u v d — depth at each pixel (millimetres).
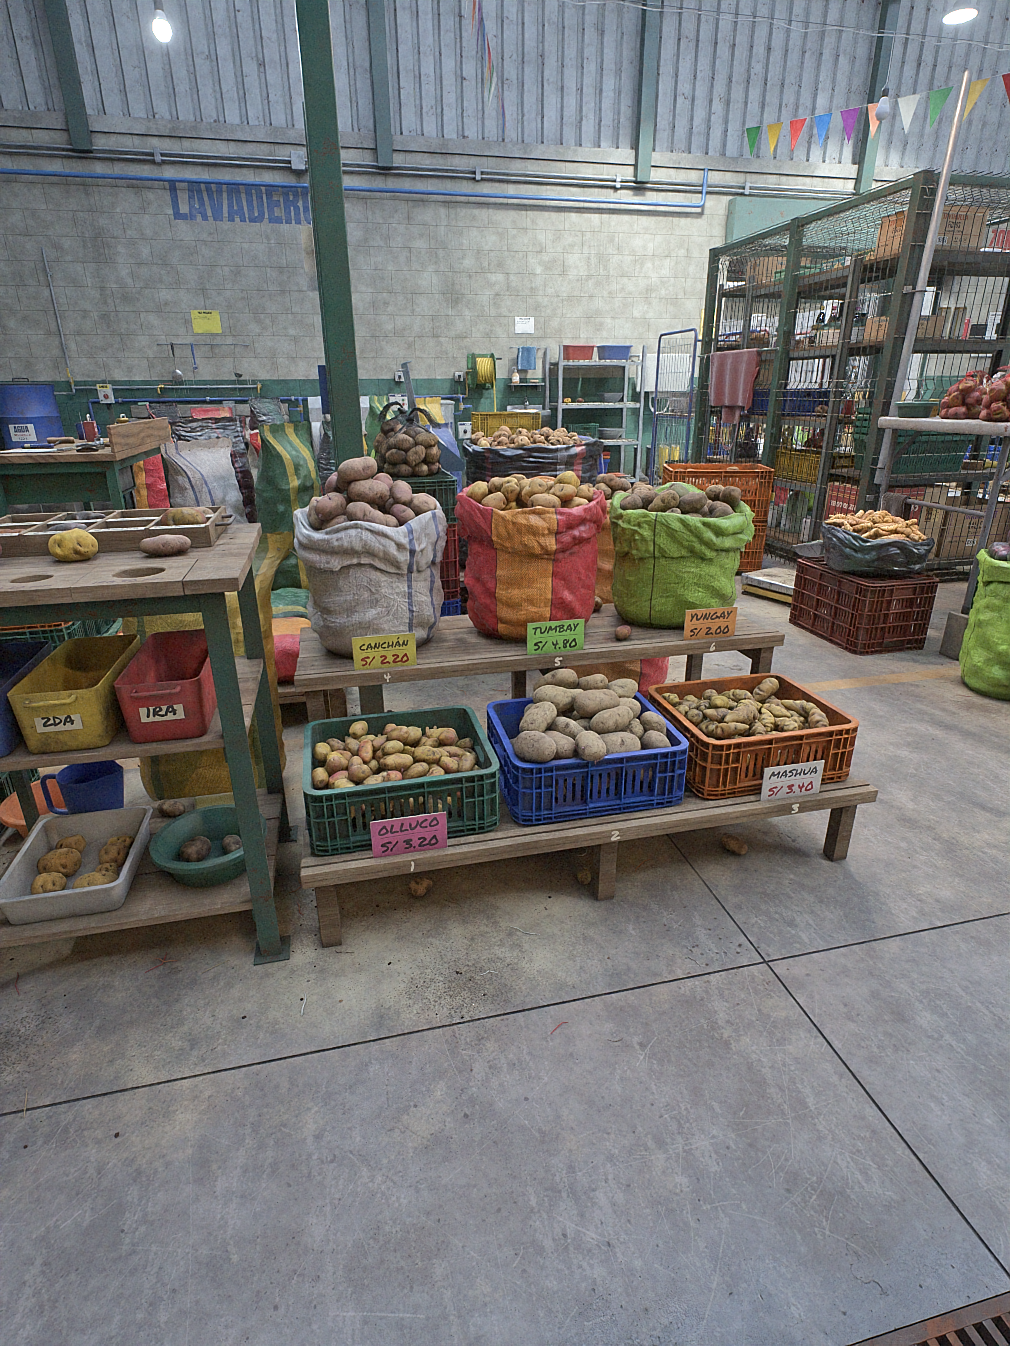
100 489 2880
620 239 7404
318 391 7267
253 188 6530
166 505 4813
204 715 1256
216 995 1351
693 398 5710
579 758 1487
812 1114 1119
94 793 1570
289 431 3333
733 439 5129
